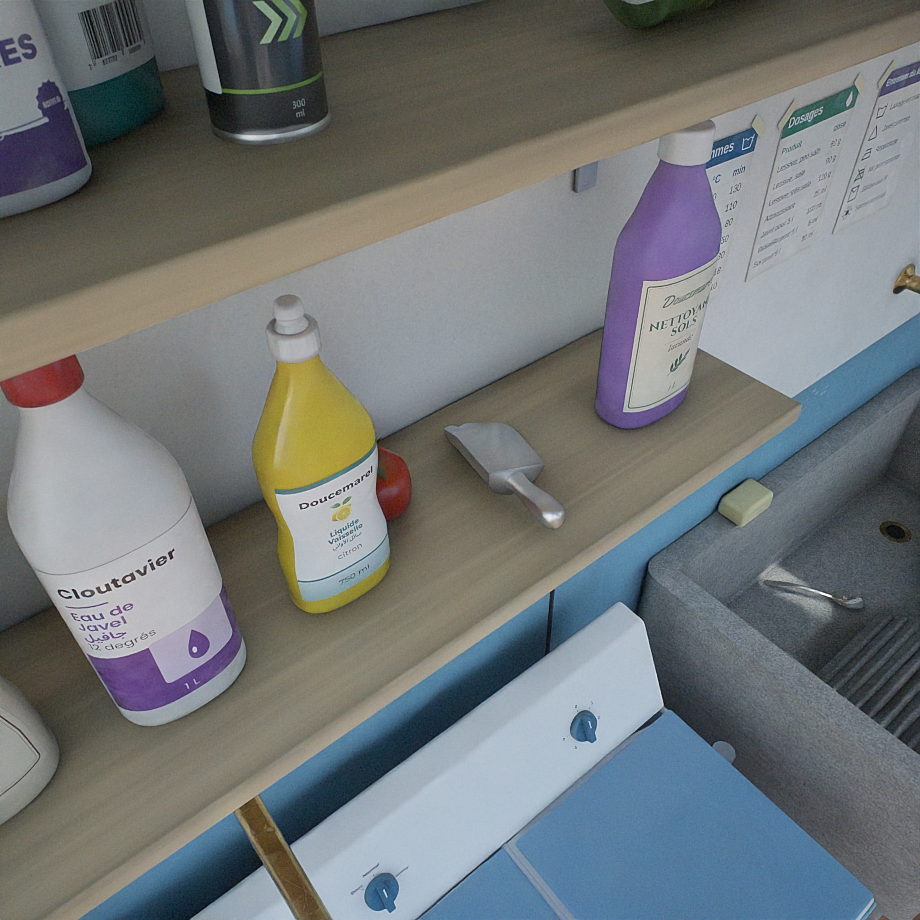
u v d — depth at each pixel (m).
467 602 0.580
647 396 0.692
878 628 1.418
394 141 0.352
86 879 0.442
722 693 1.260
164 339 0.531
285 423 0.462
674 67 0.422
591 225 0.751
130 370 0.527
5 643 0.562
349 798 1.075
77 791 0.480
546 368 0.795
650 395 0.693
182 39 0.440
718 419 0.729
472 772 0.957
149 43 0.364
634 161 0.741
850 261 1.179
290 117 0.348
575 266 0.769
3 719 0.436
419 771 0.938
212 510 0.640
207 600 0.472
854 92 0.923
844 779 1.116
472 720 0.985
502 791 0.991
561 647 1.062
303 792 0.985
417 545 0.622
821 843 1.225
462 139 0.352
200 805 0.472
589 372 0.788
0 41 0.269
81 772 0.489
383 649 0.551
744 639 1.182
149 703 0.488
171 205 0.307
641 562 1.292
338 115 0.378
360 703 0.521
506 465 0.683
